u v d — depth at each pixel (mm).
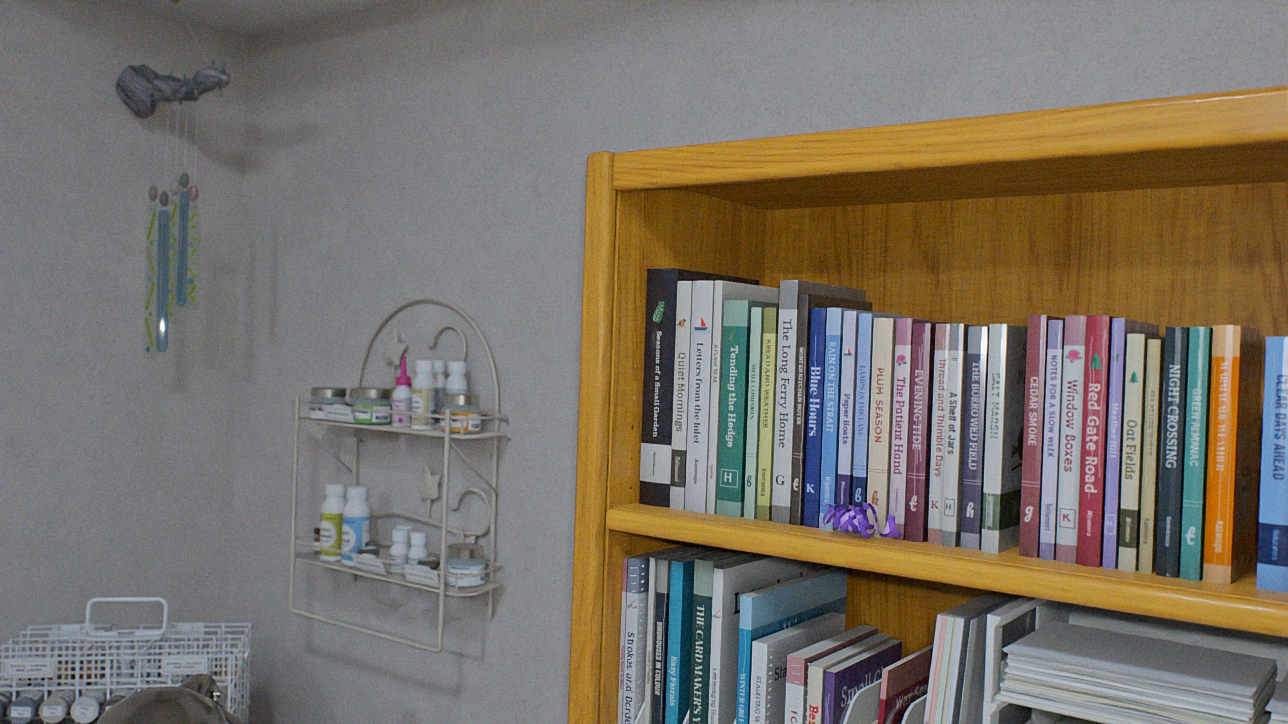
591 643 1089
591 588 1089
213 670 1642
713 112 1408
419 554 1621
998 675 915
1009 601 981
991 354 915
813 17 1325
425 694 1712
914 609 1213
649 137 1468
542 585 1571
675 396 1105
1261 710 845
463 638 1664
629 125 1488
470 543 1597
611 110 1507
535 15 1593
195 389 1954
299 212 1916
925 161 891
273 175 1962
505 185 1624
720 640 1065
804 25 1332
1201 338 821
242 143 2013
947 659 916
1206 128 769
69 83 1760
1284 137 743
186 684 1240
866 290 1252
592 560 1089
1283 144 844
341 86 1852
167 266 1741
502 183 1628
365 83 1815
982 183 1076
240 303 2016
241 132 2010
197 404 1959
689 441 1095
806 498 1021
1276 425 796
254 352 1989
